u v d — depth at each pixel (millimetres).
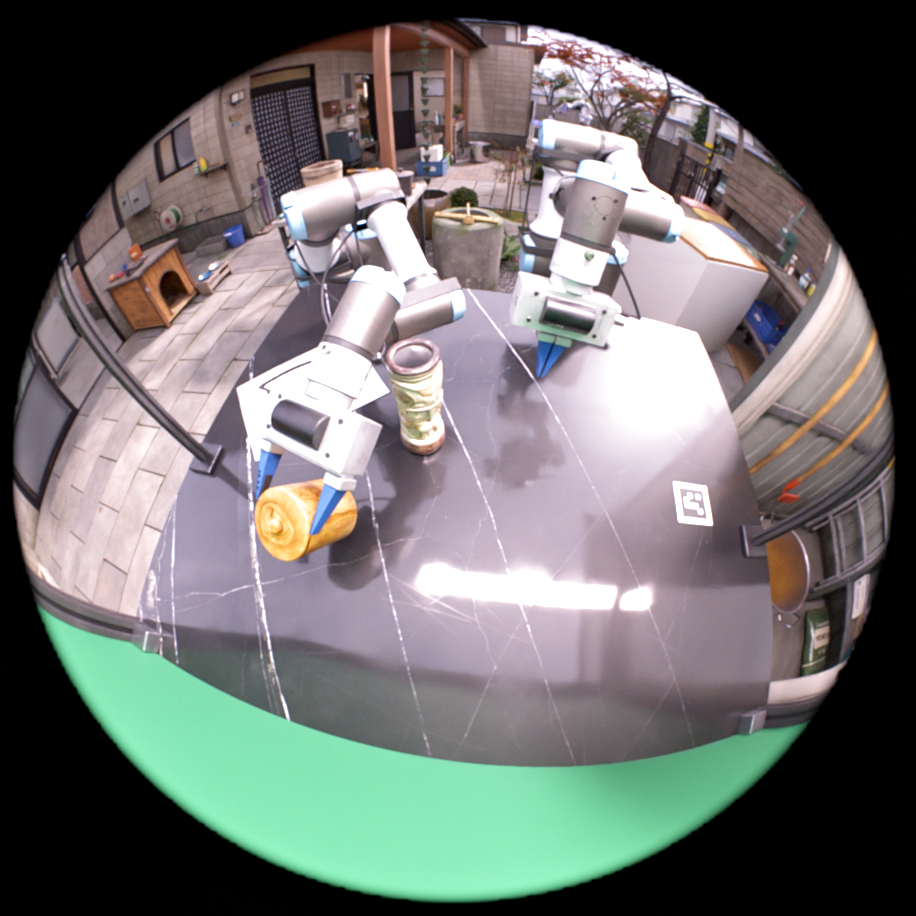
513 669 382
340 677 373
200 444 500
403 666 384
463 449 547
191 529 466
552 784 258
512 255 2298
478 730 342
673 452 548
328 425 306
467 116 4761
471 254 1766
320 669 376
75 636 189
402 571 448
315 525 318
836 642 792
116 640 295
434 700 362
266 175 2780
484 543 469
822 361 535
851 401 580
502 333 695
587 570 447
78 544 1206
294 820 126
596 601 424
